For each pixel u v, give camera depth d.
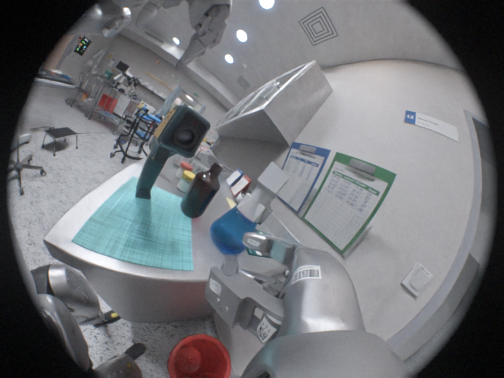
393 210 0.198
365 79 0.366
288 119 0.576
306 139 0.611
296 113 0.575
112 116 1.031
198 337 0.237
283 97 0.486
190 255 0.143
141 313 0.124
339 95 0.524
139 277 0.066
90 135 0.576
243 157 1.116
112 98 0.972
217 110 3.561
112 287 0.052
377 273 0.166
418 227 0.113
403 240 0.143
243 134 1.191
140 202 0.142
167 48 1.130
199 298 0.175
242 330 0.327
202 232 0.211
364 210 0.238
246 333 0.306
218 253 0.191
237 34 0.789
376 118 0.302
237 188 0.635
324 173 0.450
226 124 1.228
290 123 0.597
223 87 2.635
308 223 0.410
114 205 0.094
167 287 0.095
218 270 0.064
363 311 0.131
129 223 0.100
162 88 2.184
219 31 0.051
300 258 0.061
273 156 0.772
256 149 0.998
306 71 0.429
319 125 0.574
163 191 0.216
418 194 0.134
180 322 0.354
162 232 0.138
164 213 0.171
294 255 0.073
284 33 0.579
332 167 0.343
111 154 0.812
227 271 0.066
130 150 1.341
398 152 0.212
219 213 0.333
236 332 0.333
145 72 1.518
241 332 0.321
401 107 0.185
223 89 2.674
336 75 0.615
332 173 0.342
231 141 1.757
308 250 0.070
